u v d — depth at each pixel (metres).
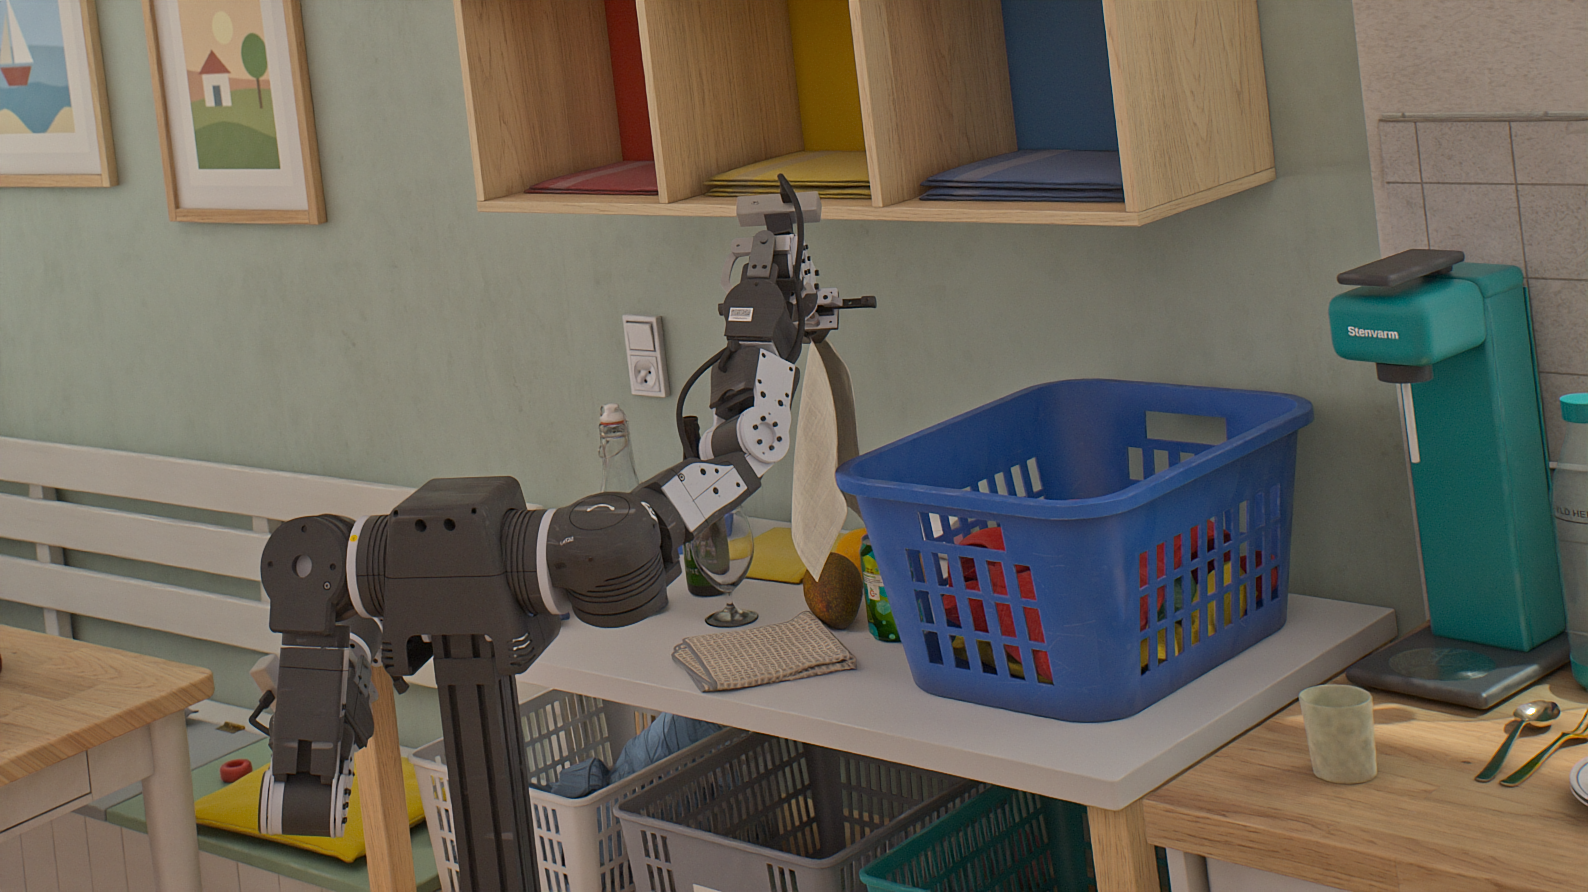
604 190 3.364
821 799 3.334
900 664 2.884
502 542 2.446
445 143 3.920
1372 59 2.841
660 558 2.441
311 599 2.501
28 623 4.910
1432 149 2.798
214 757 4.213
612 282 3.703
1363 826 2.334
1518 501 2.666
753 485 2.538
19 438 4.775
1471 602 2.700
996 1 3.149
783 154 3.371
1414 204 2.820
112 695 3.653
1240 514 3.029
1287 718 2.606
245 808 3.856
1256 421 2.942
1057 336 3.174
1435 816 2.342
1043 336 3.188
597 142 3.606
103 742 3.552
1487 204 2.764
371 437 4.130
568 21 3.575
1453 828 2.314
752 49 3.336
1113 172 2.857
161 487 4.453
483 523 2.431
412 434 4.058
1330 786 2.429
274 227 4.242
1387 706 2.613
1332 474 2.940
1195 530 2.819
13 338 4.834
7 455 4.786
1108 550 2.602
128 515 4.535
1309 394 2.946
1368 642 2.854
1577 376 2.723
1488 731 2.526
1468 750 2.484
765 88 3.351
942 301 3.290
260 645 4.305
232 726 4.347
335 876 3.658
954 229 3.262
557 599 2.445
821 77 3.368
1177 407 3.013
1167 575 2.678
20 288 4.798
